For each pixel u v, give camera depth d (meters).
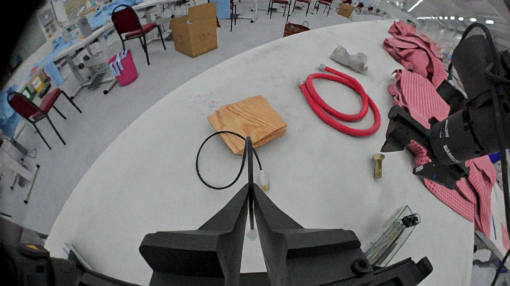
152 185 0.216
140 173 0.218
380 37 1.137
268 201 0.096
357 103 0.434
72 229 0.122
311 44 0.585
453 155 0.135
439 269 0.254
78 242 0.120
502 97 0.064
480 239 0.450
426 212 0.316
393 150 0.202
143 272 0.154
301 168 0.294
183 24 1.253
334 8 6.301
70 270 0.069
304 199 0.269
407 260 0.072
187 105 0.305
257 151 0.291
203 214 0.221
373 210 0.287
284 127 0.330
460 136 0.118
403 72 0.489
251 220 0.126
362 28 1.130
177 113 0.290
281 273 0.056
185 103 0.306
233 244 0.068
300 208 0.260
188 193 0.229
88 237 0.135
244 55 0.439
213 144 0.277
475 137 0.107
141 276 0.150
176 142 0.261
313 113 0.368
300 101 0.379
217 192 0.241
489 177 0.415
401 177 0.344
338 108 0.400
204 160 0.260
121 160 0.215
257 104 0.306
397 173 0.346
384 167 0.344
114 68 0.965
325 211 0.267
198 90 0.331
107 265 0.133
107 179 0.191
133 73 1.224
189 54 1.621
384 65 0.690
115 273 0.134
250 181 0.110
